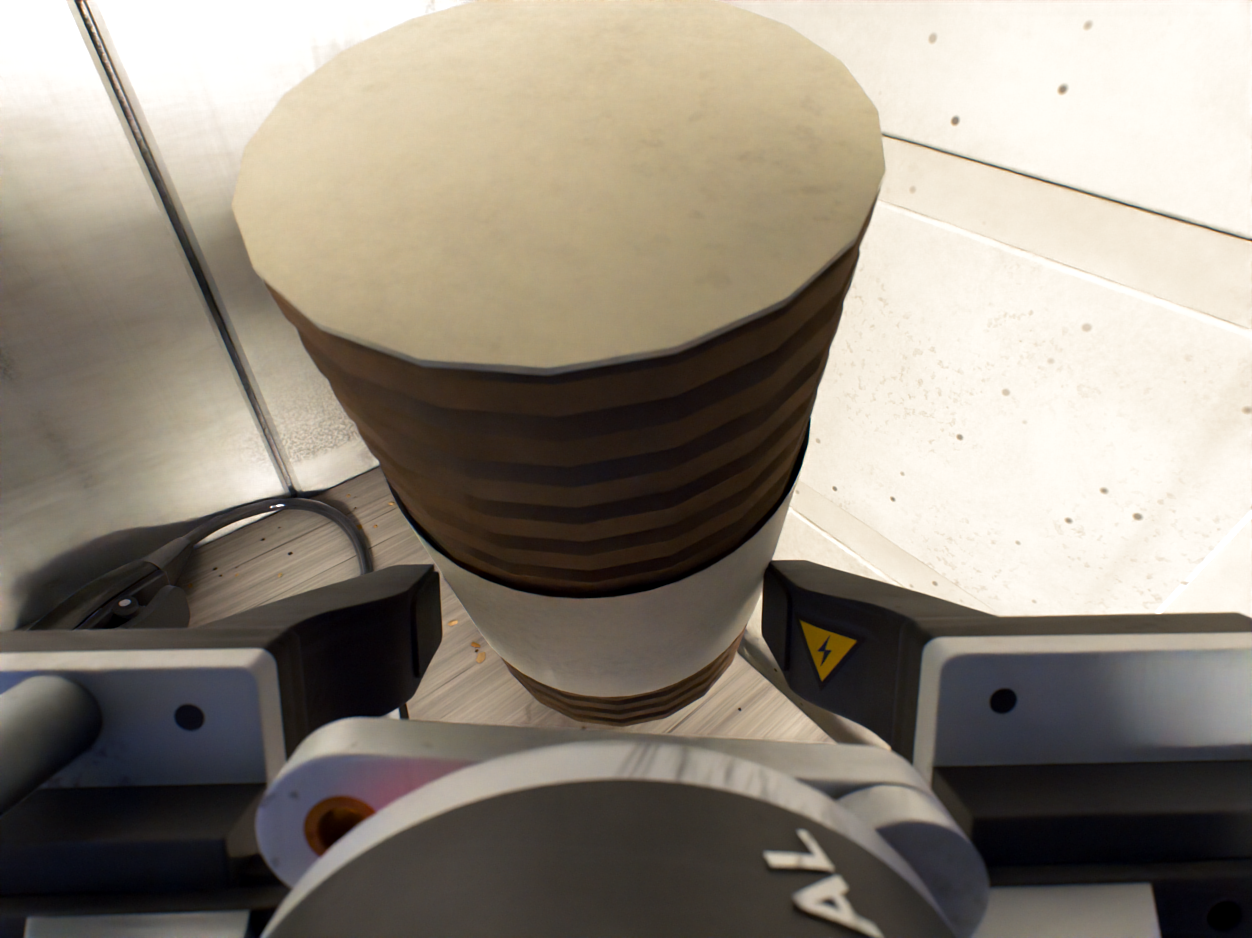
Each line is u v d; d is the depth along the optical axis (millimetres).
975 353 231
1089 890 64
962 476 256
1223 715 73
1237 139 160
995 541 257
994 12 185
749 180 78
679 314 67
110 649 71
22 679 67
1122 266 190
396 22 332
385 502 441
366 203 79
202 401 367
